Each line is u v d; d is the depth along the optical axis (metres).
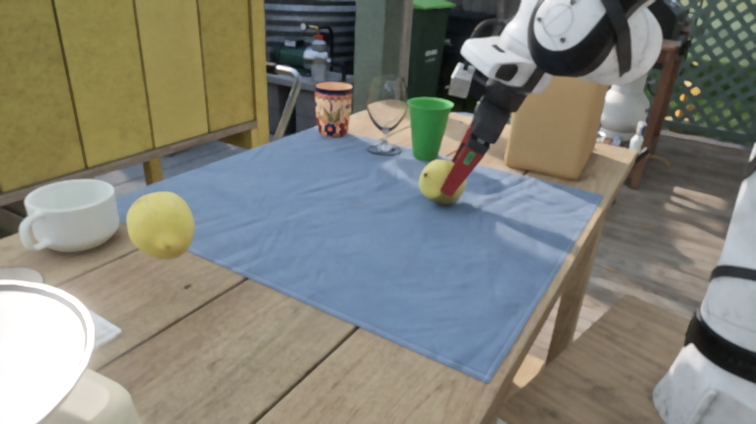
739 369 0.570
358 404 0.451
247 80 1.271
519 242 0.728
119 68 0.987
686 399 0.619
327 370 0.486
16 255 0.633
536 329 0.572
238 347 0.508
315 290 0.599
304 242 0.697
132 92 1.023
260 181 0.873
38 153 0.904
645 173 3.473
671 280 2.276
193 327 0.531
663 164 3.656
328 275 0.628
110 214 0.652
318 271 0.635
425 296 0.599
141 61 1.028
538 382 0.700
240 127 1.285
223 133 1.243
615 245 2.539
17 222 2.257
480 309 0.582
